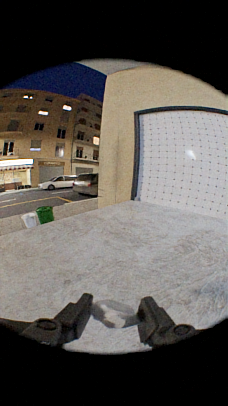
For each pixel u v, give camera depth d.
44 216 1.527
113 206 0.684
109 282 0.154
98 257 0.230
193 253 0.214
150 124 0.572
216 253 0.183
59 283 0.137
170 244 0.274
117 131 0.932
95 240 0.304
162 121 0.497
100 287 0.140
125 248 0.268
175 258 0.209
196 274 0.137
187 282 0.123
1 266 0.126
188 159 0.521
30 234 0.296
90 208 2.883
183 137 0.469
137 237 0.325
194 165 0.508
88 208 2.877
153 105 0.524
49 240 0.281
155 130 0.576
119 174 1.116
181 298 0.087
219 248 0.200
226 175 0.365
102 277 0.167
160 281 0.145
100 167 1.266
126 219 0.475
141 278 0.161
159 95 0.388
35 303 0.072
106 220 0.459
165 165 0.650
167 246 0.266
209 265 0.149
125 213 0.556
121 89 0.541
